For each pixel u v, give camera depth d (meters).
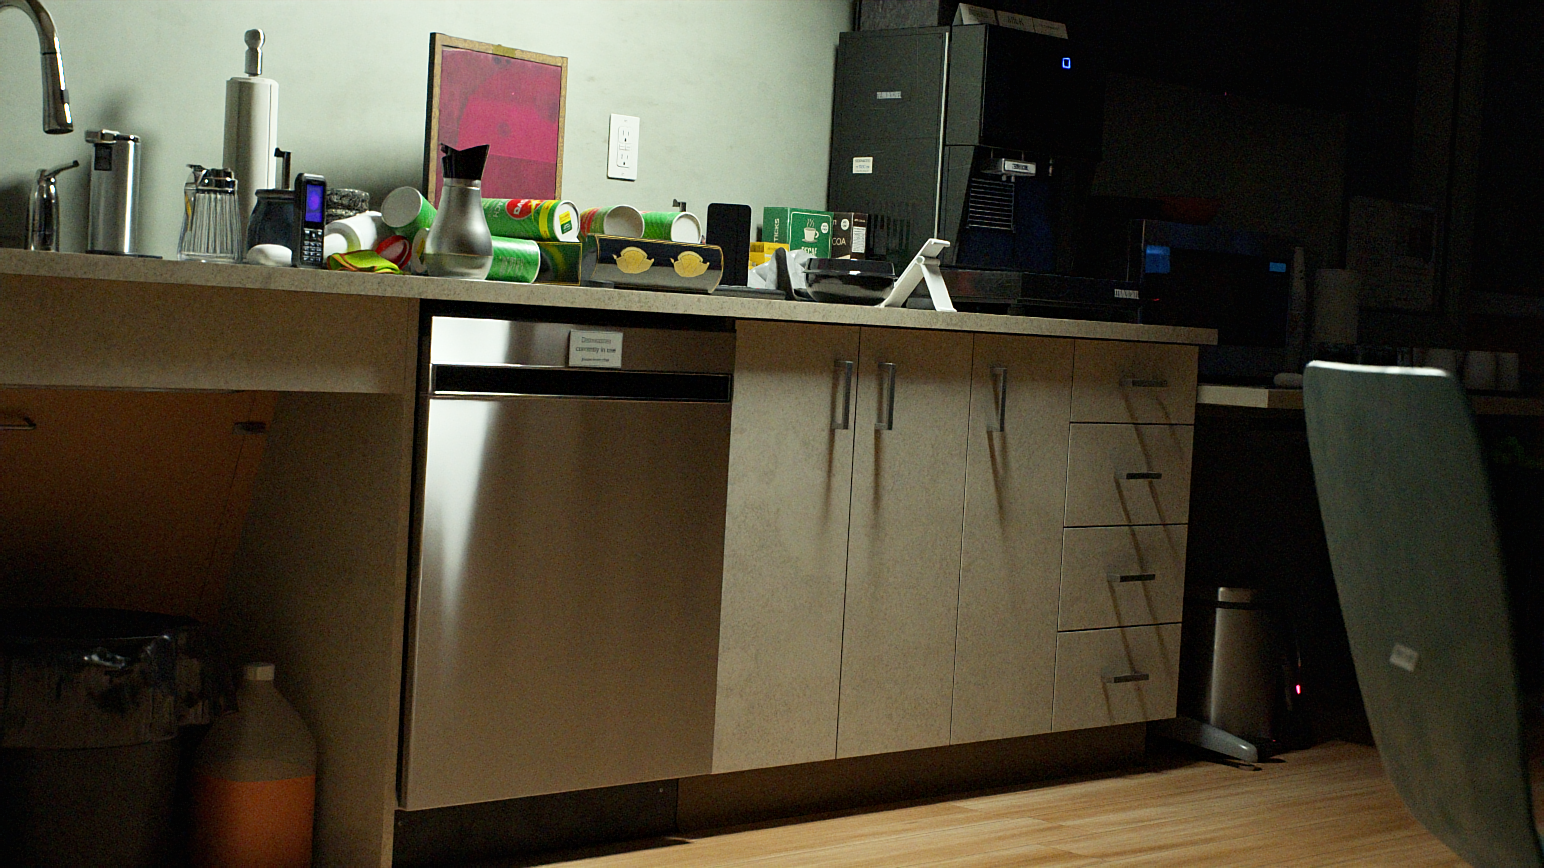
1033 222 4.852
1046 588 4.528
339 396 3.586
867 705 4.204
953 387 4.305
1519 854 1.595
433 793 3.537
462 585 3.548
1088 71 4.824
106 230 3.677
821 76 4.894
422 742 3.516
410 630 3.505
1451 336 6.650
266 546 3.714
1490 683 1.570
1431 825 1.793
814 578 4.090
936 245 4.331
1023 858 3.951
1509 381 5.770
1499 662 1.549
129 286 3.162
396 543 3.487
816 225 4.769
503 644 3.609
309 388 3.366
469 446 3.539
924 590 4.288
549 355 3.632
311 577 3.631
